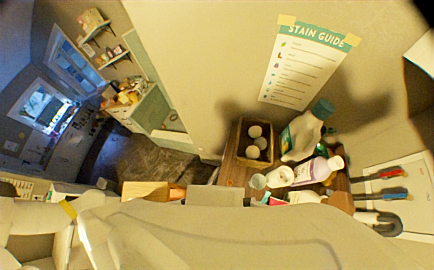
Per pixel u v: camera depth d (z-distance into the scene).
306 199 0.244
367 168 0.227
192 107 0.541
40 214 0.129
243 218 0.052
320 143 0.321
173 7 0.136
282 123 0.433
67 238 0.594
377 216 0.143
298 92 0.267
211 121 0.616
